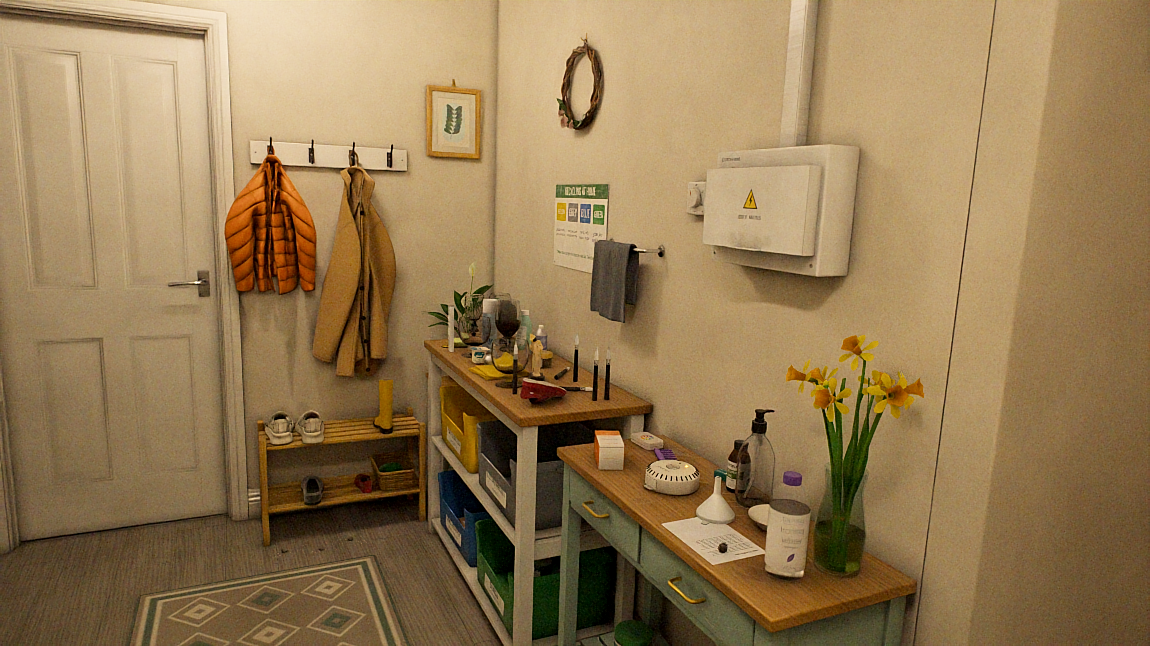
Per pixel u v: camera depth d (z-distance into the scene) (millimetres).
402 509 3232
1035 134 1077
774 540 1251
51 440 2804
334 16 2907
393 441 3313
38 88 2598
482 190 3290
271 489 3034
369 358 3093
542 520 2133
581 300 2527
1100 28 1091
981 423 1175
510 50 3061
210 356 2985
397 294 3206
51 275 2709
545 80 2735
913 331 1286
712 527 1454
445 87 3123
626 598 2208
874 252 1358
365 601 2488
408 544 2913
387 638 2286
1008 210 1119
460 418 2928
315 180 2982
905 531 1319
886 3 1310
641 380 2170
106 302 2796
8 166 2597
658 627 2076
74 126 2664
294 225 2845
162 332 2895
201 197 2872
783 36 1556
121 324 2830
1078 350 1208
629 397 2173
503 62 3145
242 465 3035
